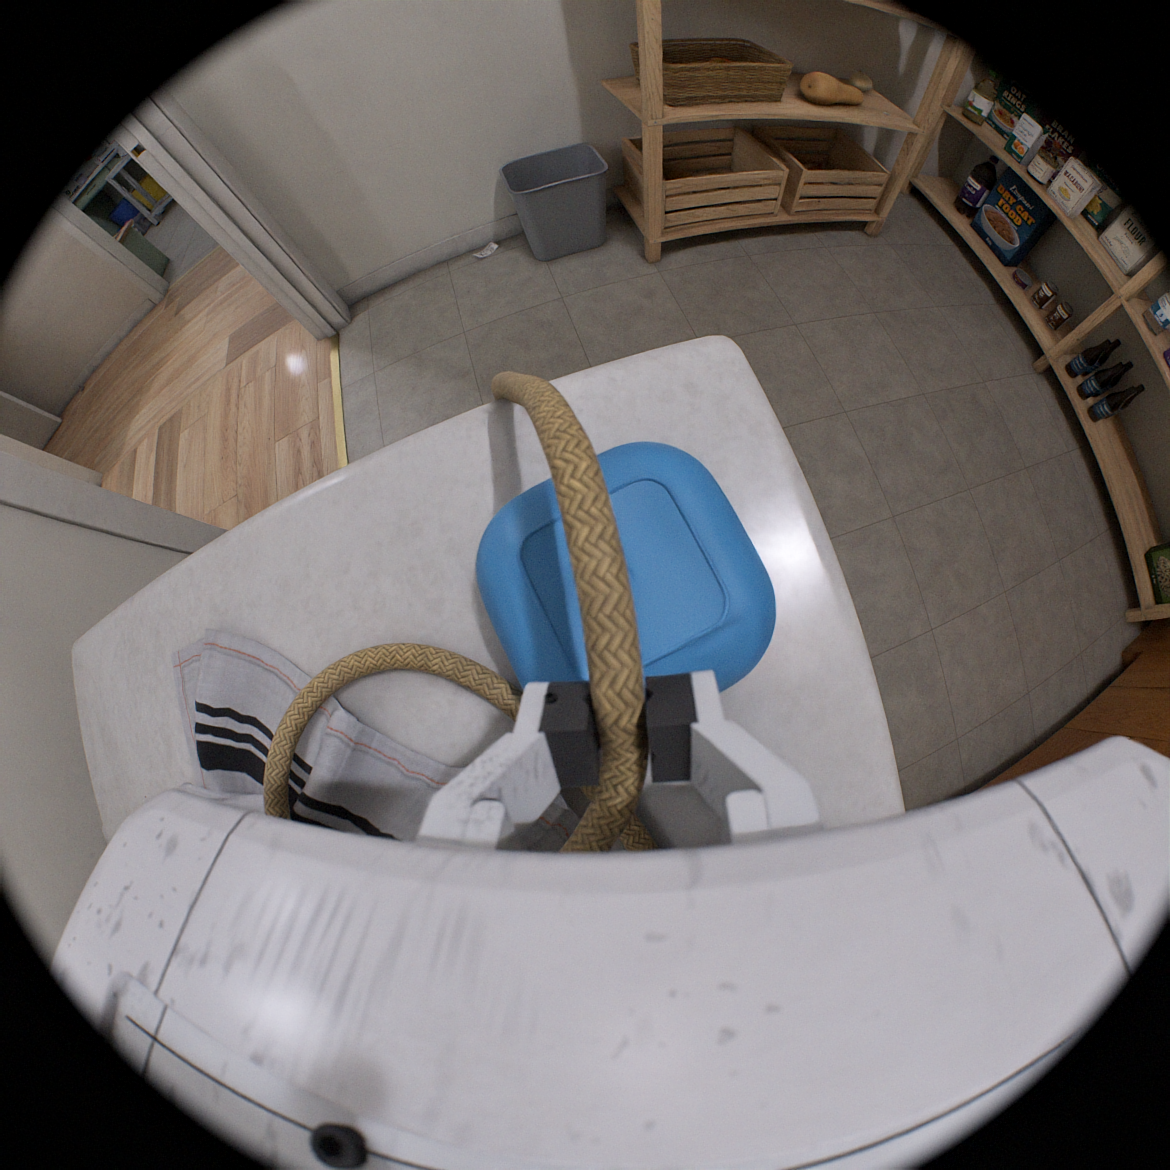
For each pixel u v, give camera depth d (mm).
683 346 190
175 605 202
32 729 195
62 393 1473
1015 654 899
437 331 1185
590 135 896
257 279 890
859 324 1061
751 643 131
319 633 188
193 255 1535
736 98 633
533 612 134
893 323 1051
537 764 82
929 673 928
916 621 949
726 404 183
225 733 173
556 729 83
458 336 1173
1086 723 691
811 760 161
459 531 187
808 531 172
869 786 156
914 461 997
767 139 875
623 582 86
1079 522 908
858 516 997
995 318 1019
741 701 167
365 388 1185
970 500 966
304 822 147
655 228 1008
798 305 1085
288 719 157
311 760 177
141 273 1275
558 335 1138
